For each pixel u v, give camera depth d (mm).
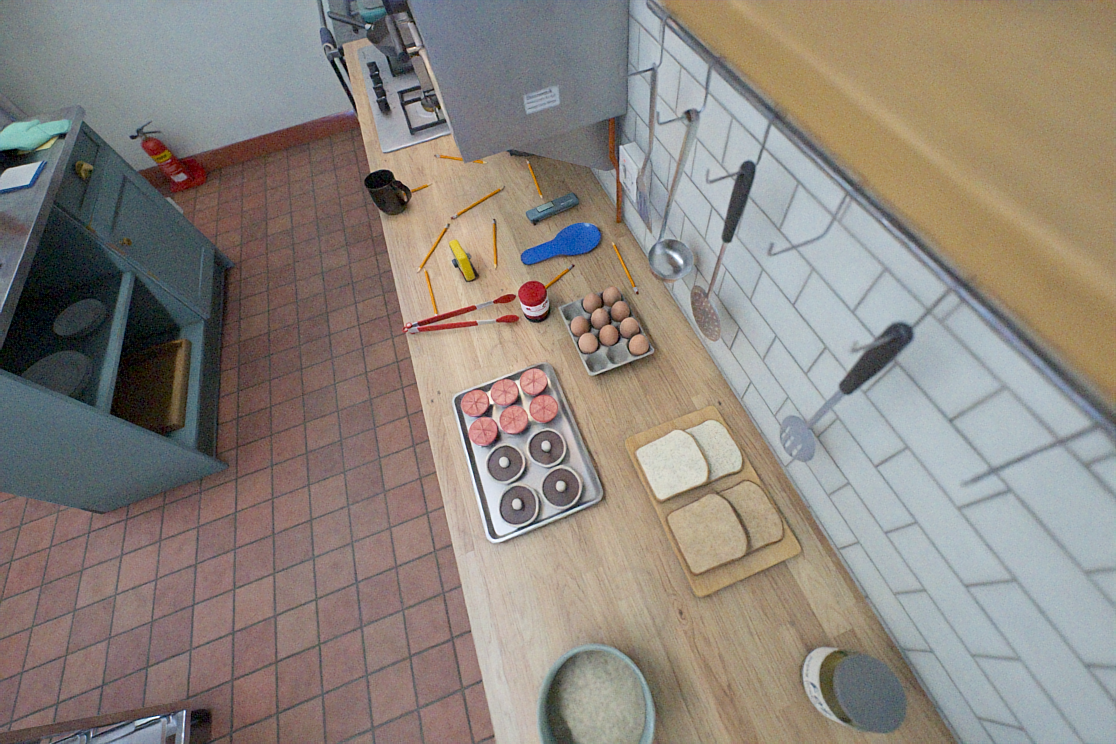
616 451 891
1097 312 131
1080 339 137
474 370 1014
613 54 837
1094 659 406
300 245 2618
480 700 1459
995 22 195
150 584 1733
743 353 832
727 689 689
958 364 431
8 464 1491
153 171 2957
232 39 2588
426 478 1848
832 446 670
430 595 1627
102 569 1778
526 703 702
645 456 845
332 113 3068
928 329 448
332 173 2936
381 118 1544
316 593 1665
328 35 1988
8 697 1583
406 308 1123
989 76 177
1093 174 146
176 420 1849
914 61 186
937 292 425
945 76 179
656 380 962
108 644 1640
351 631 1592
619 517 828
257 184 2948
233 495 1885
